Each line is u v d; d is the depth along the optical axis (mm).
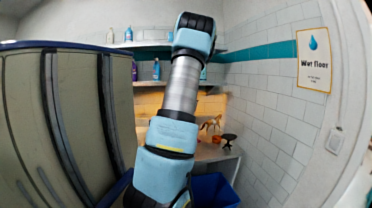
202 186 1076
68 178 158
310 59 362
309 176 356
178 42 242
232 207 722
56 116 139
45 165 120
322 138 325
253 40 760
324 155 298
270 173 633
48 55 108
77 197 173
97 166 253
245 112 945
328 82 284
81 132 214
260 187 699
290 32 440
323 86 314
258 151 778
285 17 436
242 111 986
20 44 59
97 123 261
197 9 1066
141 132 1111
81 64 201
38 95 115
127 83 372
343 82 208
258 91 785
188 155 203
